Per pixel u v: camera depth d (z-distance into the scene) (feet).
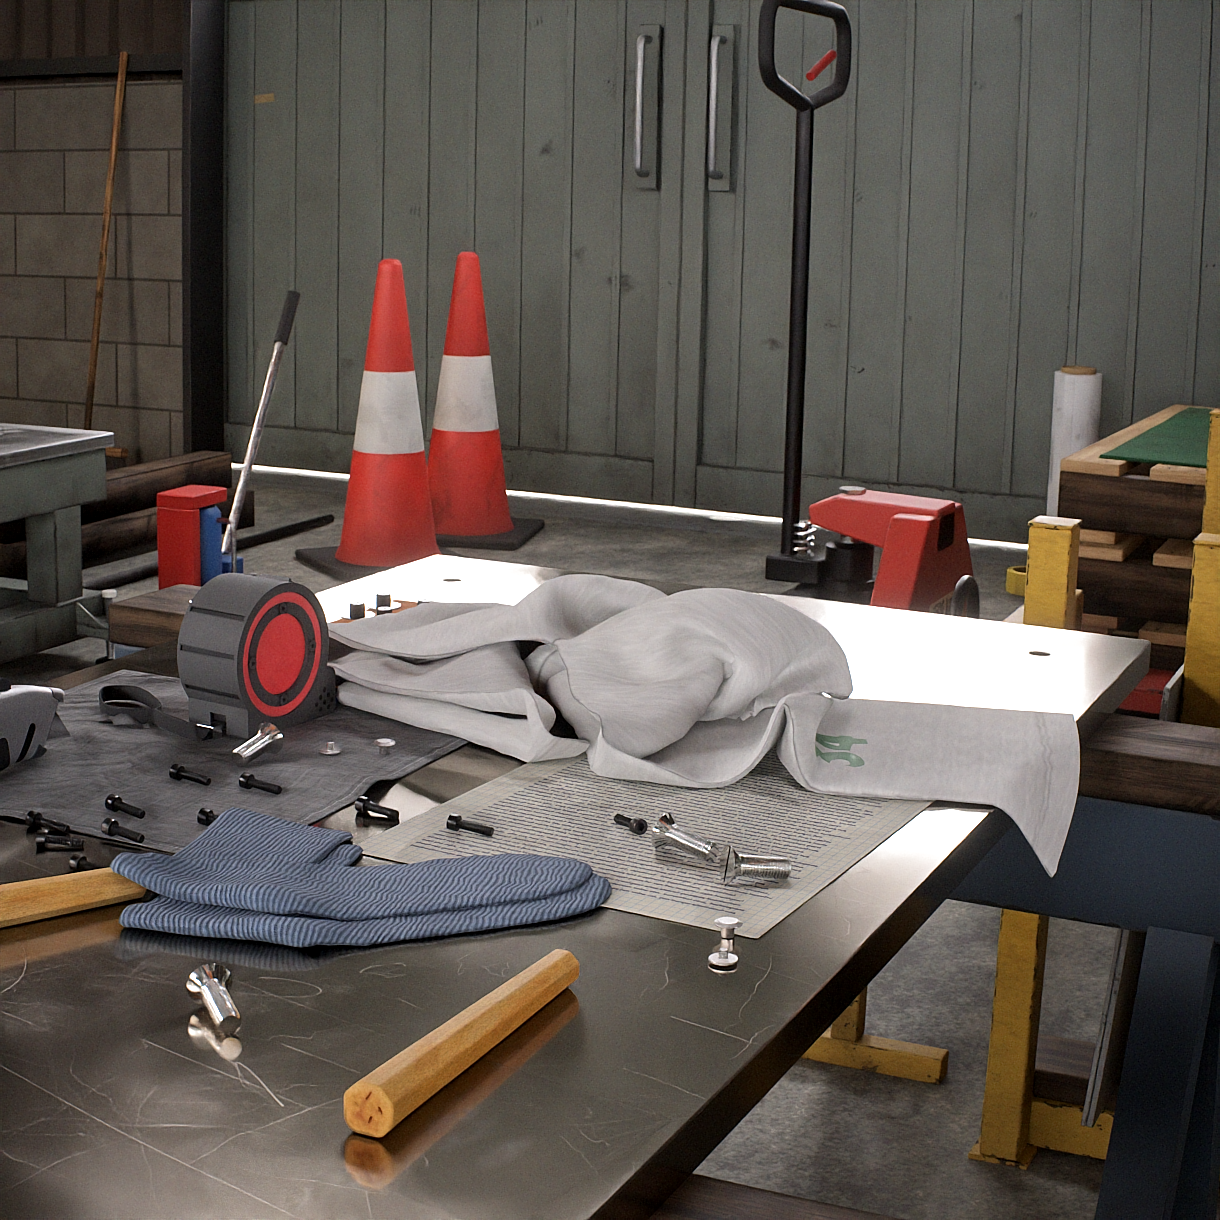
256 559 16.230
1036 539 6.134
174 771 3.413
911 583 11.138
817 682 3.844
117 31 20.083
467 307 16.881
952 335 17.315
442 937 2.779
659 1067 2.390
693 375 18.348
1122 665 4.394
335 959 2.691
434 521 17.116
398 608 4.766
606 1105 2.288
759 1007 2.569
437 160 19.196
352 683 3.903
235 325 20.560
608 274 18.645
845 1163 6.580
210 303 20.204
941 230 17.200
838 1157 6.621
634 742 3.496
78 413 20.793
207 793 3.364
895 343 17.554
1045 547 6.126
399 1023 2.495
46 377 20.898
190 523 14.010
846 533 11.652
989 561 16.803
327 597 4.887
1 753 3.387
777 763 3.616
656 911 2.890
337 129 19.589
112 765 3.485
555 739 3.527
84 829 3.161
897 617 4.813
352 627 4.191
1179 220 16.289
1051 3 16.397
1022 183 16.791
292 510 18.480
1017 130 16.740
